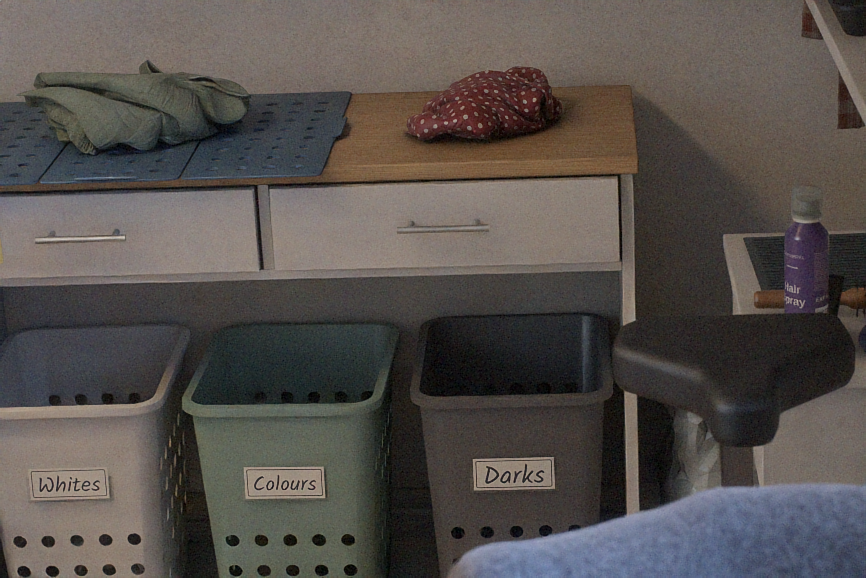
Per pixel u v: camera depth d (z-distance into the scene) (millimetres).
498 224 3088
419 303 3573
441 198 3080
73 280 3175
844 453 2570
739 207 3518
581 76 3463
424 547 3678
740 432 2090
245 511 3314
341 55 3475
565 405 3232
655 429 3653
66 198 3114
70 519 3348
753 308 2745
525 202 3075
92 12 3476
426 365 3420
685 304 3578
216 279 3162
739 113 3467
